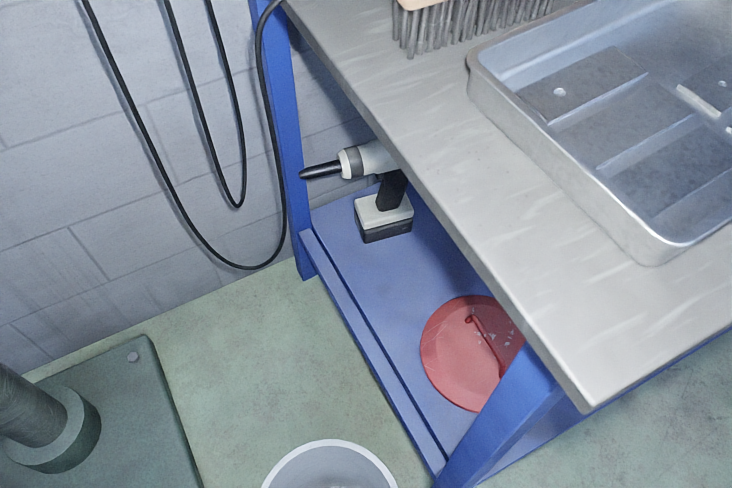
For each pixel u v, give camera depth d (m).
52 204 0.927
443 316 1.073
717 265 0.370
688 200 0.394
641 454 1.168
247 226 1.231
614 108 0.438
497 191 0.401
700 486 1.135
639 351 0.336
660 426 1.200
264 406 1.211
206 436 1.176
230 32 0.844
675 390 1.243
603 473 1.146
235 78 0.913
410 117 0.440
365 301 1.108
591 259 0.371
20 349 1.174
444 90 0.458
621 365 0.331
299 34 0.908
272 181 1.156
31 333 1.152
